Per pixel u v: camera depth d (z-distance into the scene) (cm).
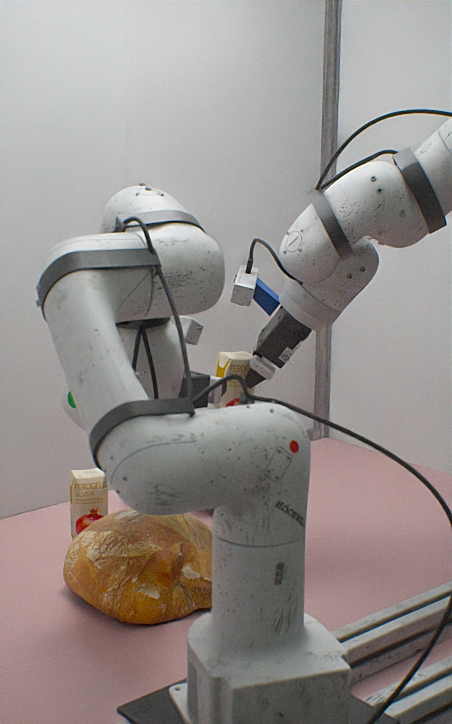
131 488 84.3
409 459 181.4
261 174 176.1
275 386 186.9
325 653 92.5
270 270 181.2
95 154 155.0
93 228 157.0
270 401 92.6
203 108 166.0
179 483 84.0
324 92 181.1
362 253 127.9
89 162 154.6
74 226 154.9
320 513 158.3
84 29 150.3
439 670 106.3
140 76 157.6
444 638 120.6
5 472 154.9
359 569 139.1
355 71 178.0
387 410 183.5
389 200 120.4
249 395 92.4
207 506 87.2
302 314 130.8
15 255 149.6
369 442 90.8
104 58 153.2
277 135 176.8
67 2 147.9
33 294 152.5
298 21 175.3
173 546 125.5
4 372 151.8
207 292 99.3
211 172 169.3
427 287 173.1
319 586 134.1
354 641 111.8
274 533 89.5
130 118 157.8
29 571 138.1
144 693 109.5
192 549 126.9
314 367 192.4
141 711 97.6
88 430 88.4
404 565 140.4
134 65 156.6
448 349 171.8
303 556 92.5
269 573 90.1
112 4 152.5
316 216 124.4
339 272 127.0
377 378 184.1
